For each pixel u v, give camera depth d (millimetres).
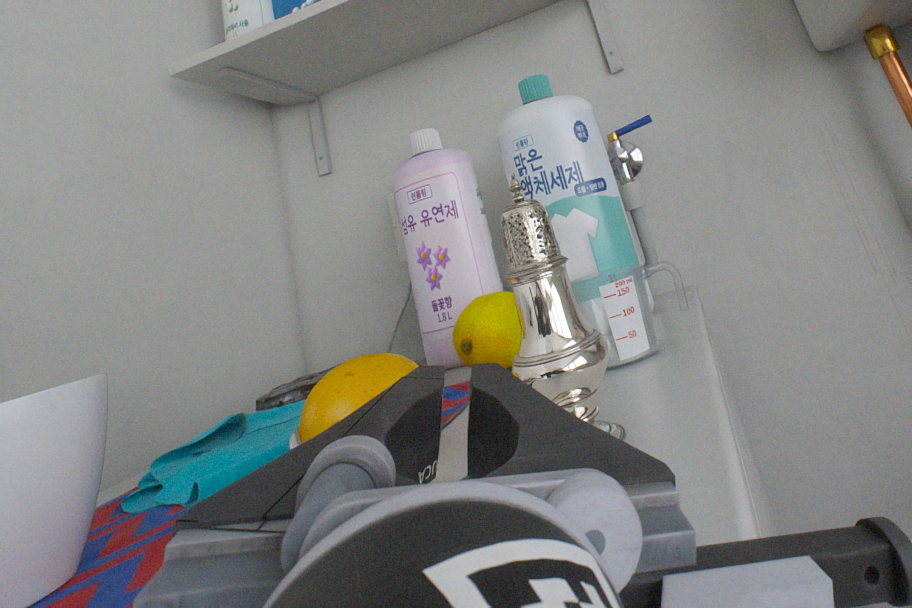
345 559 57
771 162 677
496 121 786
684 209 693
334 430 115
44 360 488
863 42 677
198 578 73
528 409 130
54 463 257
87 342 526
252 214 783
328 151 848
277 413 490
